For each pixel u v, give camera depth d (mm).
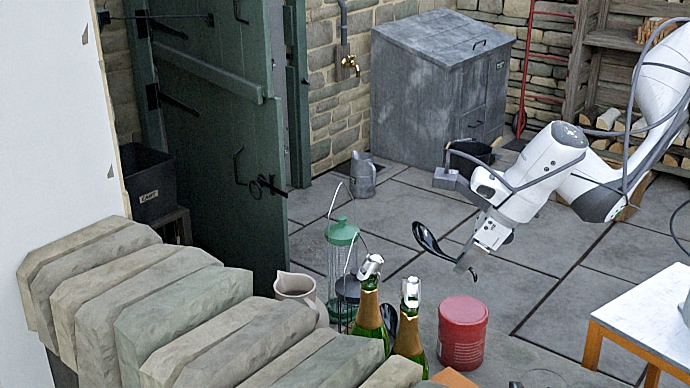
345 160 4417
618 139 4147
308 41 3813
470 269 1295
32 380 1355
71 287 1183
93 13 1247
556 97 4716
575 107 4648
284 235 2526
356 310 1585
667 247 3397
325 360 994
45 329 1244
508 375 1406
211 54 2510
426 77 4016
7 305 1268
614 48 4283
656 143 1162
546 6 4539
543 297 3021
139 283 1177
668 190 3988
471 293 3042
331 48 3988
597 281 3123
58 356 1326
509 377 1401
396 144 4338
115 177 1381
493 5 4778
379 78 4239
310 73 3912
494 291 3055
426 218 3690
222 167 2750
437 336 1524
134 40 2857
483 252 1241
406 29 4214
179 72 2800
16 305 1282
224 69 2461
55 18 1193
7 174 1200
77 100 1268
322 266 3254
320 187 4053
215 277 1182
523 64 4784
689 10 3942
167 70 2881
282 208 2477
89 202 1348
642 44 3892
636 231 3546
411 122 4202
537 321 2853
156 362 1037
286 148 3990
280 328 1078
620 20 4276
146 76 2944
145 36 2881
